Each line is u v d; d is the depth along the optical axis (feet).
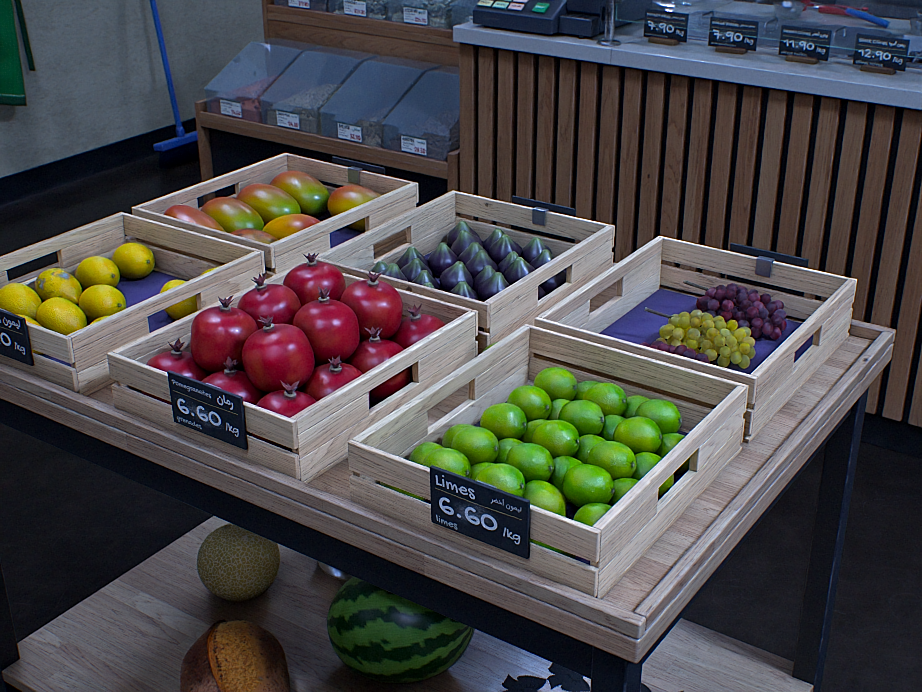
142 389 5.024
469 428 4.621
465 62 10.876
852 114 9.107
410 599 4.602
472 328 5.445
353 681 6.633
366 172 7.207
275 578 7.452
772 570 8.610
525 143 10.830
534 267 6.380
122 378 5.077
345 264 6.198
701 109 9.772
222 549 7.031
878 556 8.755
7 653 6.717
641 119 10.170
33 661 6.783
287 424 4.576
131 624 7.066
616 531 4.044
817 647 6.495
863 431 10.153
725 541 4.400
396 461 4.322
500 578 4.147
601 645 3.995
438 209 6.780
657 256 6.238
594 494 4.336
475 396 5.052
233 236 6.278
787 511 9.269
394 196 6.879
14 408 5.697
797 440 4.887
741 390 4.774
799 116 9.341
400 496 4.380
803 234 9.734
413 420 4.704
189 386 4.801
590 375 5.212
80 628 7.035
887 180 9.200
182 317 5.933
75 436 5.492
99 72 16.217
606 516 3.999
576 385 5.038
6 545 8.895
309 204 7.209
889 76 9.109
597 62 10.077
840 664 7.731
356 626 6.347
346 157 11.996
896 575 8.555
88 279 6.210
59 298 5.801
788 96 9.377
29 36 15.202
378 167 7.176
